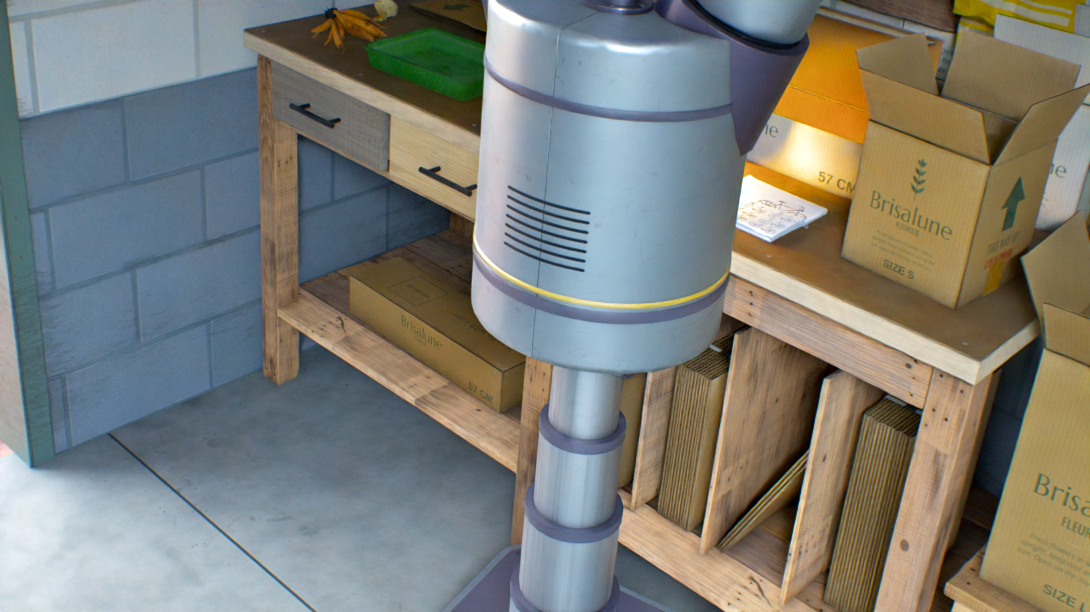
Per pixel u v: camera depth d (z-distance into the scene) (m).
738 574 2.480
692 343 1.633
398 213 3.590
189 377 3.235
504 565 2.355
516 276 1.591
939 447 1.987
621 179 1.485
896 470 2.234
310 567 2.742
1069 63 2.000
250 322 3.323
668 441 2.548
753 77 1.479
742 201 2.271
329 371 3.431
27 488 2.900
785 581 2.380
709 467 2.546
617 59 1.424
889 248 2.058
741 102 1.499
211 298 3.197
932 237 1.993
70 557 2.711
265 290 3.261
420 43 2.907
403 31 3.040
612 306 1.556
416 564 2.777
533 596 1.911
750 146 1.573
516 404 2.933
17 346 2.824
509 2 1.515
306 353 3.502
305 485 2.990
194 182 3.034
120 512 2.852
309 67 2.819
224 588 2.665
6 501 2.855
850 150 2.321
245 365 3.363
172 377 3.194
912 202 2.006
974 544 2.621
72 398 2.993
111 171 2.854
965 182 1.928
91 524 2.809
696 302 1.602
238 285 3.248
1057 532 2.015
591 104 1.452
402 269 3.242
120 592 2.630
